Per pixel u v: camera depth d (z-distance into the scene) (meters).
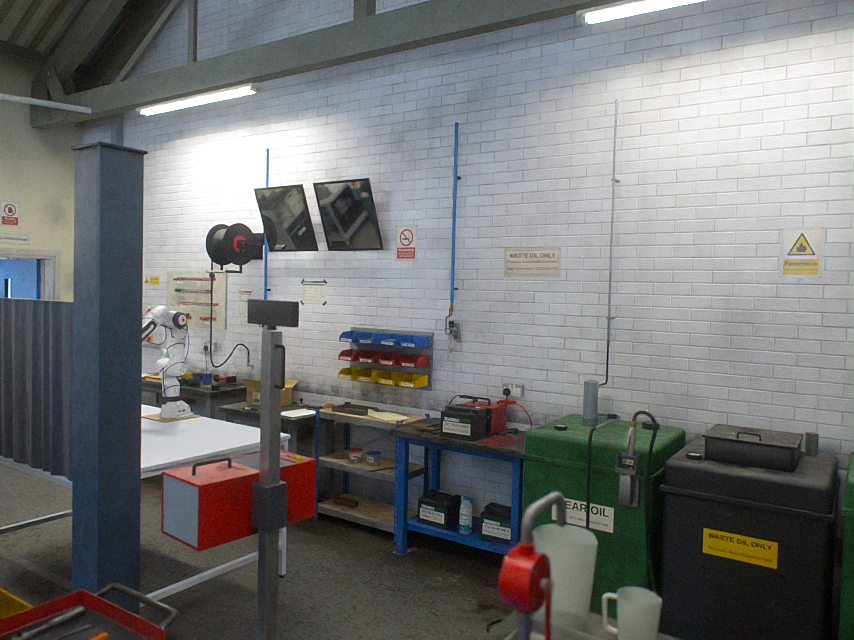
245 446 3.819
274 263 5.919
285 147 5.820
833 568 3.594
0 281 7.908
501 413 4.502
